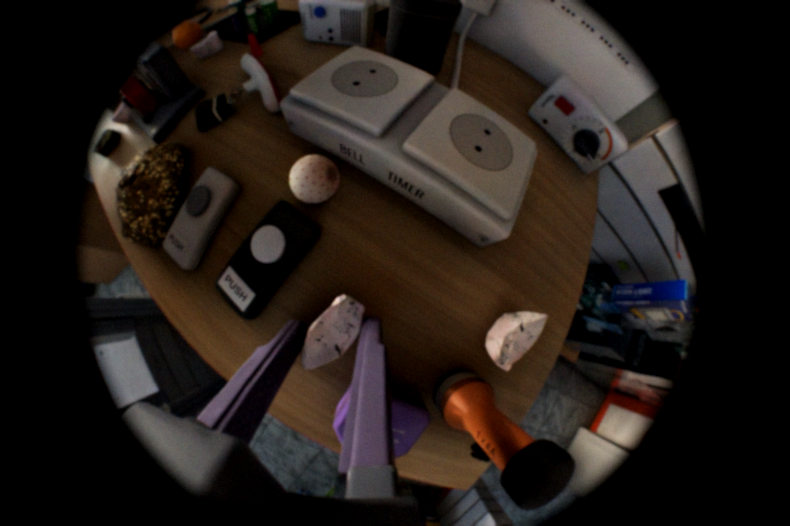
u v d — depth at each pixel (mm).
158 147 118
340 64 128
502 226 126
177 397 347
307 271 147
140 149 144
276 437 817
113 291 785
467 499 646
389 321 147
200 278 135
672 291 189
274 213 134
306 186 126
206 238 133
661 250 256
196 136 156
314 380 133
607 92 165
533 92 222
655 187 196
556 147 203
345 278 149
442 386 132
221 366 125
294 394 129
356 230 156
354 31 171
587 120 149
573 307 167
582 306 485
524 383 148
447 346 148
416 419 108
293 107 127
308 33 179
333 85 123
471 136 126
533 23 155
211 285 136
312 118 128
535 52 193
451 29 135
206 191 127
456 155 121
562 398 1019
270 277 127
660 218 220
